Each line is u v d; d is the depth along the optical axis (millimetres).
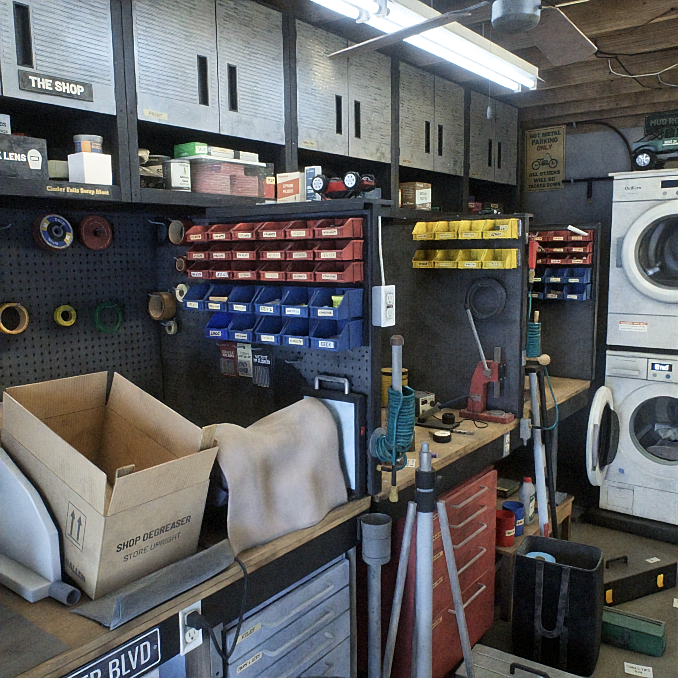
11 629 1249
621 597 3086
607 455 3757
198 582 1384
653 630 2689
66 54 1741
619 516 3911
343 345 1778
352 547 1870
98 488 1283
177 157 2232
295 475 1699
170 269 2347
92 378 1659
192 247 2138
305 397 1960
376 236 1822
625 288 3764
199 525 1533
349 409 1864
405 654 2357
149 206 2340
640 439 4144
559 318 3591
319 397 1927
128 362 2328
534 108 4513
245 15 2231
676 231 4062
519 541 3014
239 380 2198
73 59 1759
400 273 3023
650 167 3662
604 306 4716
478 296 2801
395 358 1819
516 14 1522
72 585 1416
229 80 2224
